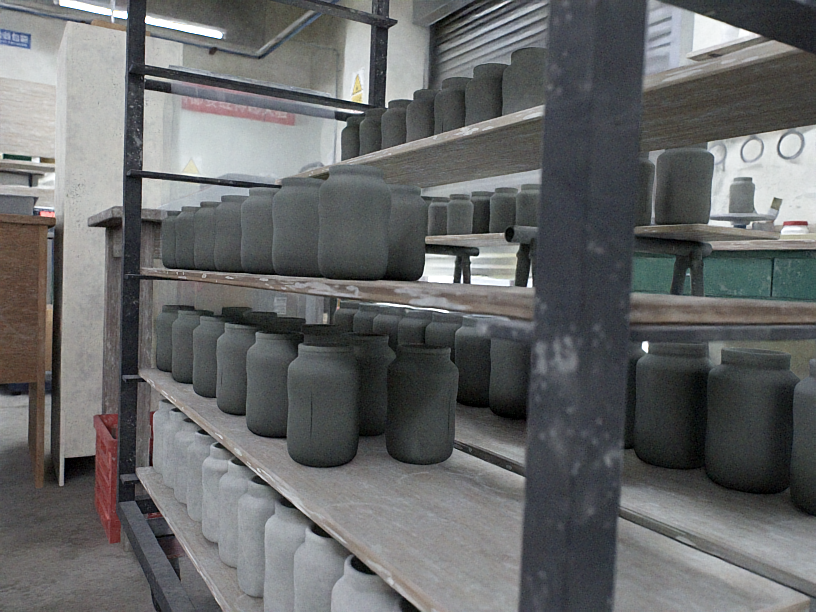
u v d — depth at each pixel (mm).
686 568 490
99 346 2017
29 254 1915
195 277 945
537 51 960
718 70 550
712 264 2455
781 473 665
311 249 743
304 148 7040
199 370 1044
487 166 1061
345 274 641
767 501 653
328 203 641
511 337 322
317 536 669
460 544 517
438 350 724
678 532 577
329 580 653
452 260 4660
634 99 289
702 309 381
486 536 535
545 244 300
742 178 2478
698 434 741
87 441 2017
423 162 1049
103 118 1984
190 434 1124
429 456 719
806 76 551
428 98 1196
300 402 695
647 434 759
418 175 1188
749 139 2847
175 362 1162
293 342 819
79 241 1973
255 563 812
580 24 283
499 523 565
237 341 920
